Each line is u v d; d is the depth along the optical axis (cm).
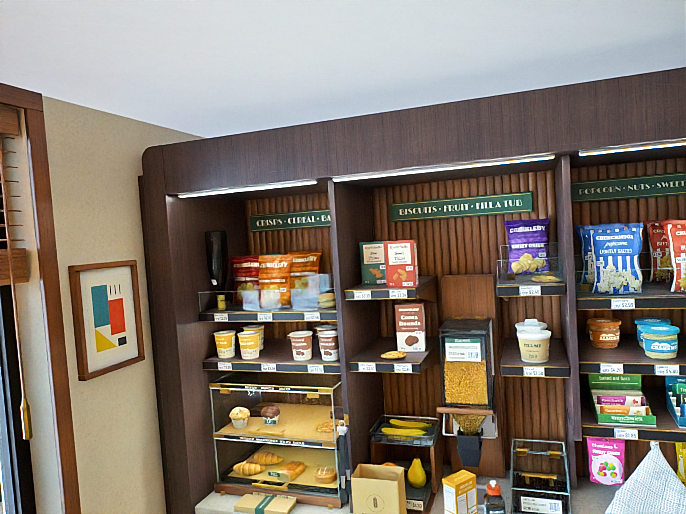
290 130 160.8
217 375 201.9
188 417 184.0
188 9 101.6
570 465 178.8
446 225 197.6
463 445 172.0
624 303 143.2
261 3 101.1
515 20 118.1
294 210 218.9
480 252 194.1
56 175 153.4
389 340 201.2
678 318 173.5
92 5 97.3
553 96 134.8
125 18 103.7
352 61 138.8
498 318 193.3
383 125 150.7
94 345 161.8
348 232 179.0
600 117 131.4
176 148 175.5
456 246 197.1
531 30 124.9
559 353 164.5
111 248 172.3
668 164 171.5
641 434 144.2
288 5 102.8
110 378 169.3
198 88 153.7
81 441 157.4
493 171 174.1
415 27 118.3
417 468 181.3
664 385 176.5
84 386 159.4
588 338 175.9
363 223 195.6
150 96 158.6
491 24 119.5
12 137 146.3
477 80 164.9
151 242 181.2
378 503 161.4
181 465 183.5
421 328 178.9
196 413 188.4
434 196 198.3
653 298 140.9
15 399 148.7
